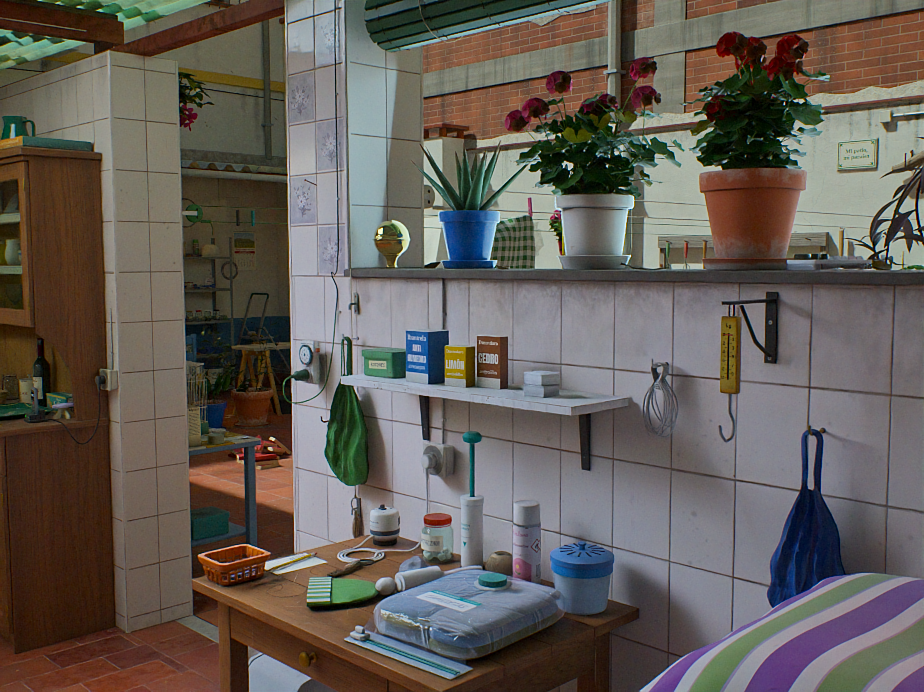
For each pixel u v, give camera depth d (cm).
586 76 867.9
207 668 371.2
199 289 1098.2
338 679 204.6
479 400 223.6
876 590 136.8
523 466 242.4
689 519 209.2
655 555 216.0
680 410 209.1
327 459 292.2
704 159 213.4
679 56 798.8
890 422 177.7
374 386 250.2
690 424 207.5
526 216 361.6
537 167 238.4
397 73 295.6
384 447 280.4
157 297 407.4
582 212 233.2
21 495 383.3
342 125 284.9
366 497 287.7
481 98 960.2
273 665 292.9
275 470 723.2
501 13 244.6
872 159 687.7
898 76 677.7
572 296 228.1
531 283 236.8
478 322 250.4
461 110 980.7
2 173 392.8
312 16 292.1
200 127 1132.5
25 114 449.3
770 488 195.3
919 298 172.6
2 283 478.1
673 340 209.3
